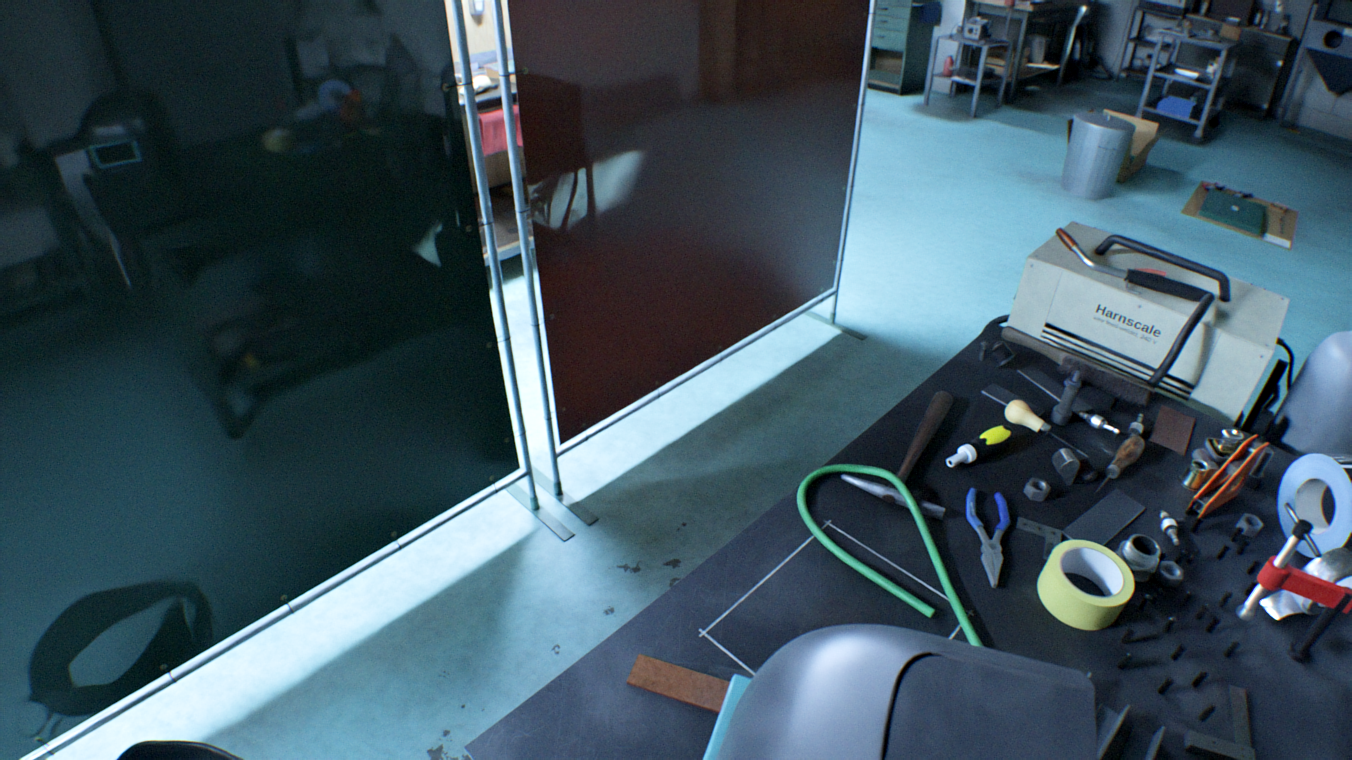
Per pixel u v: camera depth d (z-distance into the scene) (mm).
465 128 3559
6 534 1100
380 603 1859
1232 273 3461
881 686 425
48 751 1295
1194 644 758
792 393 2604
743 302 2448
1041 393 1162
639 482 2235
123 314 1115
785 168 2279
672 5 1659
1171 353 1202
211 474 1358
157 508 1300
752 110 2039
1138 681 726
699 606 831
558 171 1652
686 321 2265
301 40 1130
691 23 1727
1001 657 444
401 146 1352
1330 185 4860
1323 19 5562
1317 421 1173
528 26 1423
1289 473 884
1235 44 5219
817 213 2536
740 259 2325
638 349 2157
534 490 2087
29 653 1206
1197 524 891
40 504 1129
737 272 2345
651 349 2201
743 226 2257
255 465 1422
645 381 2251
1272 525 902
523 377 2699
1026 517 935
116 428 1183
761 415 2502
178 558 1375
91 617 1279
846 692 430
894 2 5875
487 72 3030
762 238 2361
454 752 1529
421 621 1815
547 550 2013
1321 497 866
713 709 718
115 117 981
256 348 1320
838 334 2931
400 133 1338
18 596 1154
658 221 1970
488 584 1915
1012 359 1245
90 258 1041
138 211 1066
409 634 1782
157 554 1337
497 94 2764
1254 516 896
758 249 2372
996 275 3372
